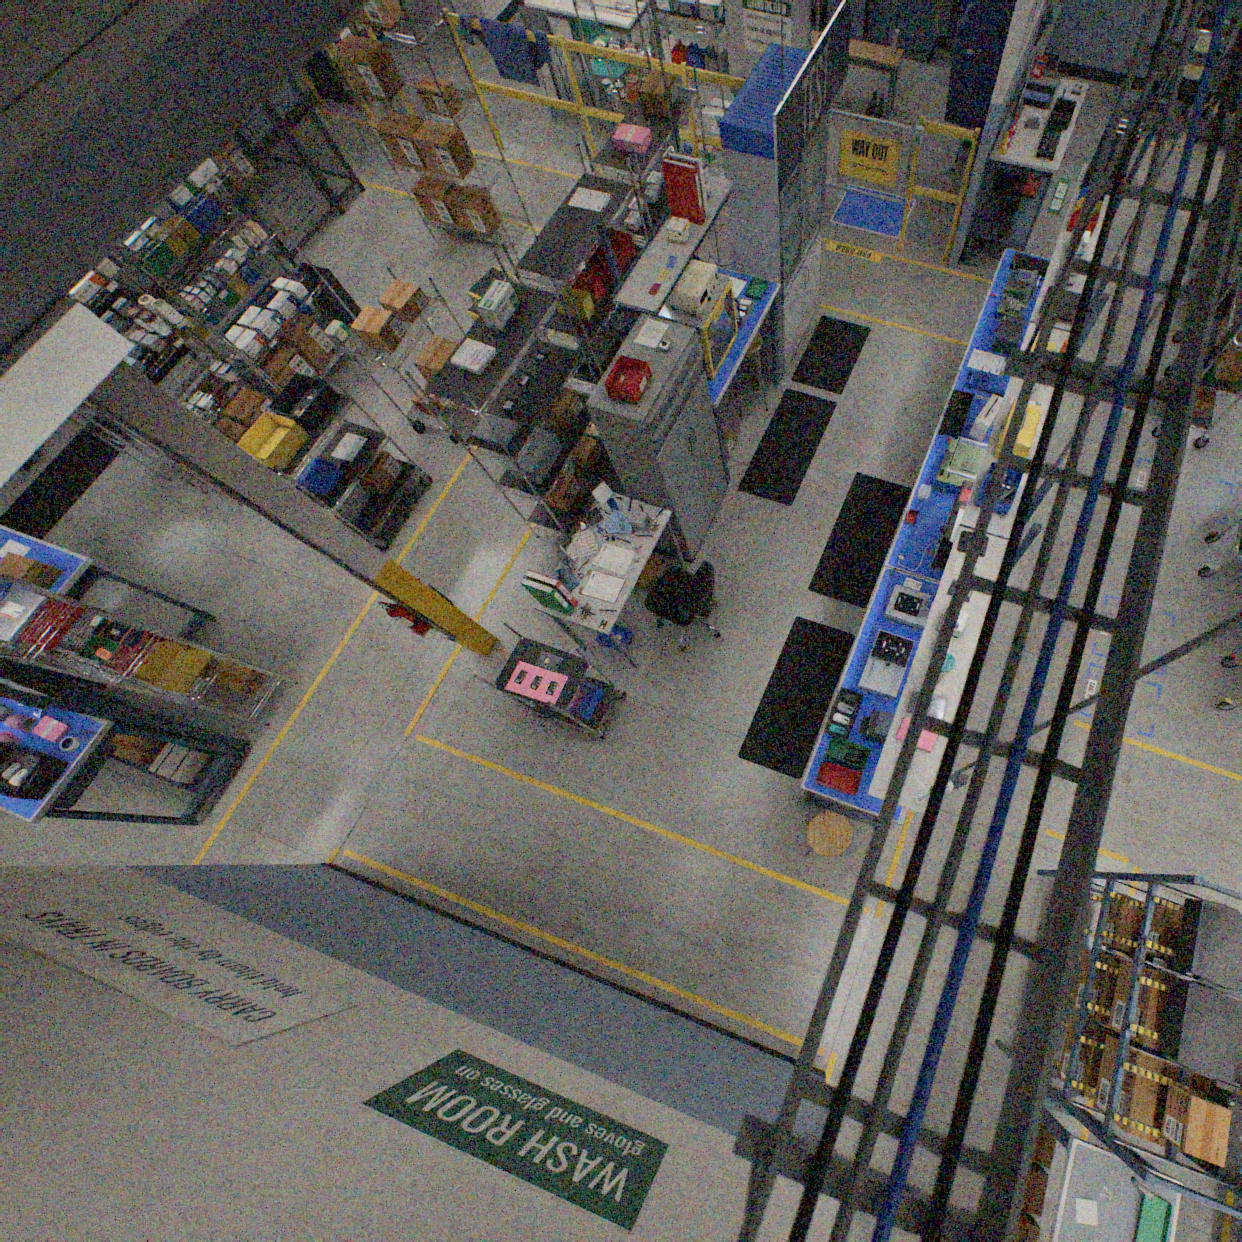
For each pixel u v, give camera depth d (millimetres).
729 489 4714
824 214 5483
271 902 2854
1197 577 4446
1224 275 4654
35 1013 1560
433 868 3816
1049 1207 3240
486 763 4028
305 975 2288
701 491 4133
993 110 4315
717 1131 2298
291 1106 1577
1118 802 3925
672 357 3181
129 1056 1535
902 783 702
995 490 830
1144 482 4714
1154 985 2419
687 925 3701
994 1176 624
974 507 2876
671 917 3716
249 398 4566
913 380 5050
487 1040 2322
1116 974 2762
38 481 4760
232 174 5519
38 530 4616
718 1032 3425
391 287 4153
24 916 1955
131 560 4539
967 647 2646
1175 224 5625
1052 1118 2854
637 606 4395
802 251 4355
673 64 4801
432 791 3972
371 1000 2289
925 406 4963
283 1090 1625
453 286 5421
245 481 2370
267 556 4544
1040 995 667
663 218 3497
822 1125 2714
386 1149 1553
